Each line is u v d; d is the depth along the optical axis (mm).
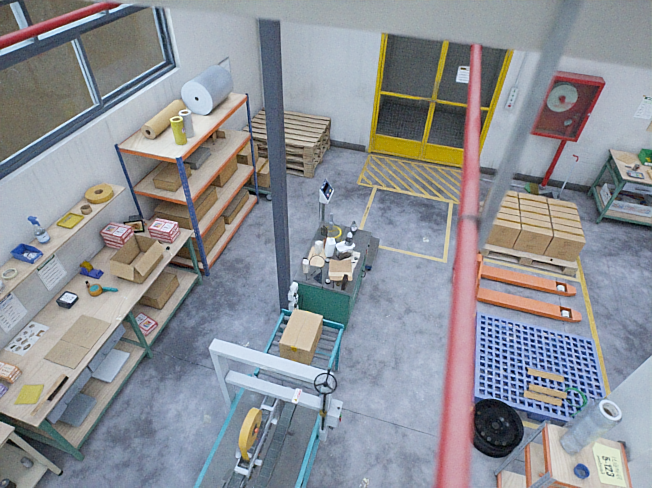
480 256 4532
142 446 3347
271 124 2514
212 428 3478
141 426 3467
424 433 3504
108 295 3501
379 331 4269
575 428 2366
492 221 846
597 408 2186
